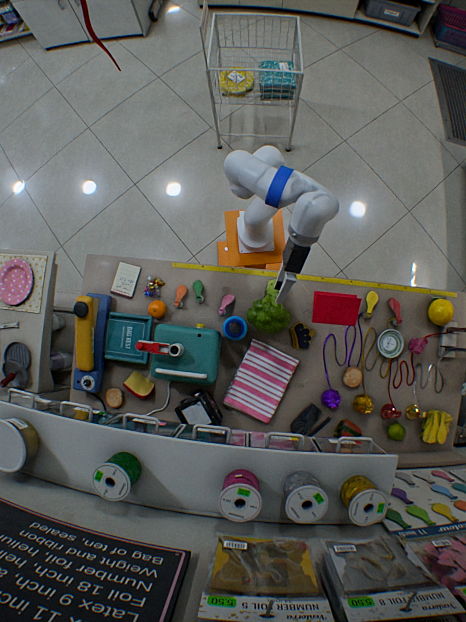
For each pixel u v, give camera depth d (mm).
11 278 1367
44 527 500
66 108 2417
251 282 1294
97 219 2297
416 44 2350
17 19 2391
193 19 2460
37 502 607
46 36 2291
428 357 1231
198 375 1106
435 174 2217
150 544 530
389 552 407
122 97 2396
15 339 1343
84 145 2366
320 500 594
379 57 2342
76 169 2348
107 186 2319
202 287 1287
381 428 1214
